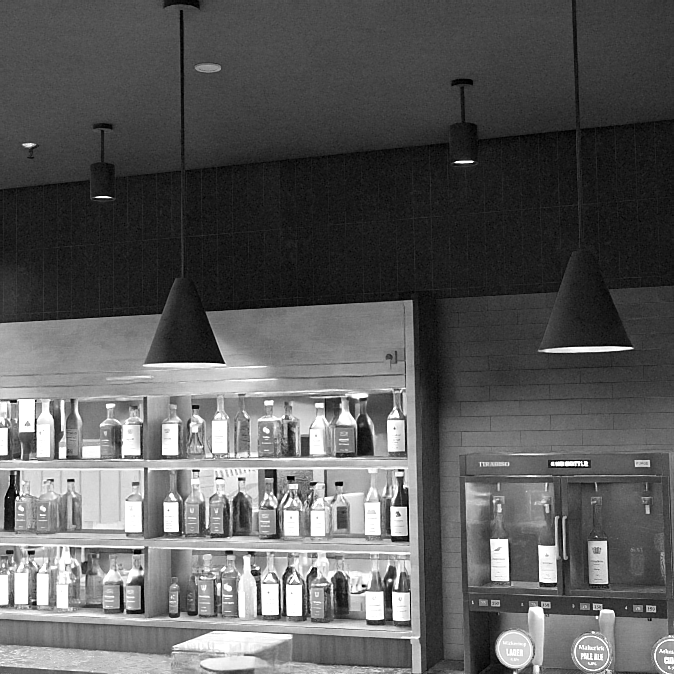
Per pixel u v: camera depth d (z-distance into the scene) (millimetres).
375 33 3529
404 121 4561
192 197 5328
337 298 5050
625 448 4583
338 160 5087
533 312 4743
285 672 4572
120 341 5054
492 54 3750
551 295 4721
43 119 4437
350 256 5040
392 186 4992
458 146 3986
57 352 5163
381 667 4634
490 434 4774
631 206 4635
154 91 4095
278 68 3857
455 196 4892
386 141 4878
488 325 4805
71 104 4240
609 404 4614
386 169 5007
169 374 4969
